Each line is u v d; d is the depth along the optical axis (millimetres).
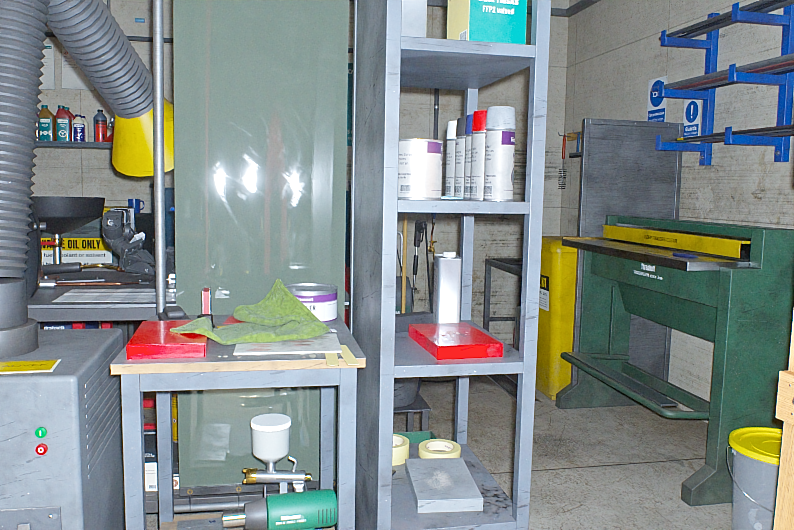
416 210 1378
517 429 1491
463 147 1693
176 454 2436
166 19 4658
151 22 4641
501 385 4246
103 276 2498
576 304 3771
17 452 1340
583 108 4999
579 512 2571
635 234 3392
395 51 1334
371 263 1529
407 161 1424
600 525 2471
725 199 3456
